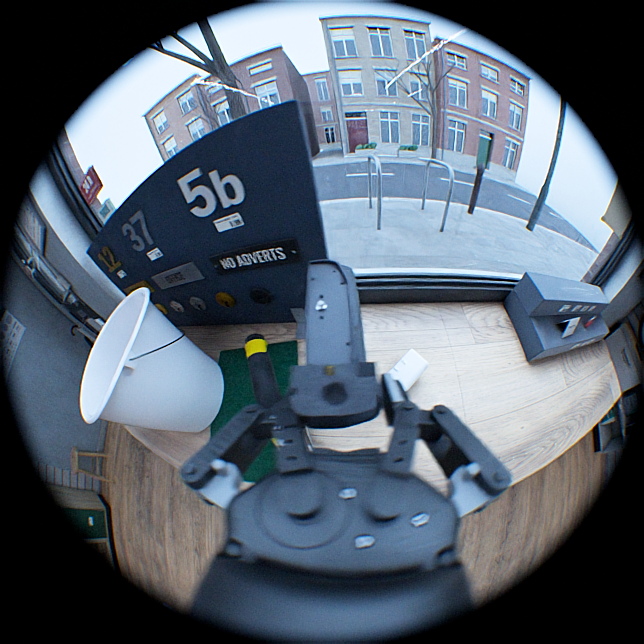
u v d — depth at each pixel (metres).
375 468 0.054
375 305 0.459
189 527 0.470
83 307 0.441
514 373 0.281
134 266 0.288
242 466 0.069
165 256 0.277
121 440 0.805
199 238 0.252
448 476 0.055
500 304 0.392
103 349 0.212
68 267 0.197
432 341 0.377
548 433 0.165
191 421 0.275
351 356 0.146
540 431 0.179
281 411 0.090
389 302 0.454
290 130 0.130
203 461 0.052
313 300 0.185
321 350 0.158
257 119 0.114
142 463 0.711
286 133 0.132
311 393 0.073
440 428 0.069
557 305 0.225
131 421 0.159
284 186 0.191
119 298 0.380
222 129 0.116
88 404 0.123
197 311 0.443
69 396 0.505
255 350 0.281
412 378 0.272
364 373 0.075
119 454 0.716
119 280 0.323
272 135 0.133
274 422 0.088
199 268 0.311
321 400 0.071
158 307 0.424
